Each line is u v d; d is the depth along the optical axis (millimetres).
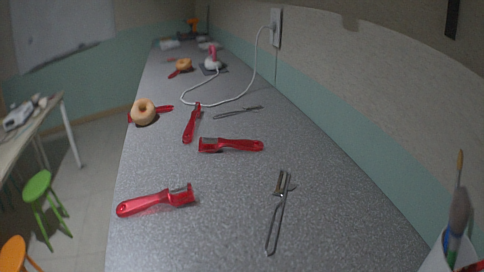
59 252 1092
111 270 261
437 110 244
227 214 363
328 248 304
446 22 180
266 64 890
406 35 282
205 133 565
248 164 468
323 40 523
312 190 405
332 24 476
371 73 389
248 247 313
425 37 242
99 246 1220
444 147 237
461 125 197
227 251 308
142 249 299
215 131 573
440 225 245
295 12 620
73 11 1968
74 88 2403
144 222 340
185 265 286
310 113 643
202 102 719
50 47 1973
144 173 438
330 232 327
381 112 379
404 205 336
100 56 2423
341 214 354
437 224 253
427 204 278
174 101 731
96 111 2701
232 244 317
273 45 802
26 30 1647
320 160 478
